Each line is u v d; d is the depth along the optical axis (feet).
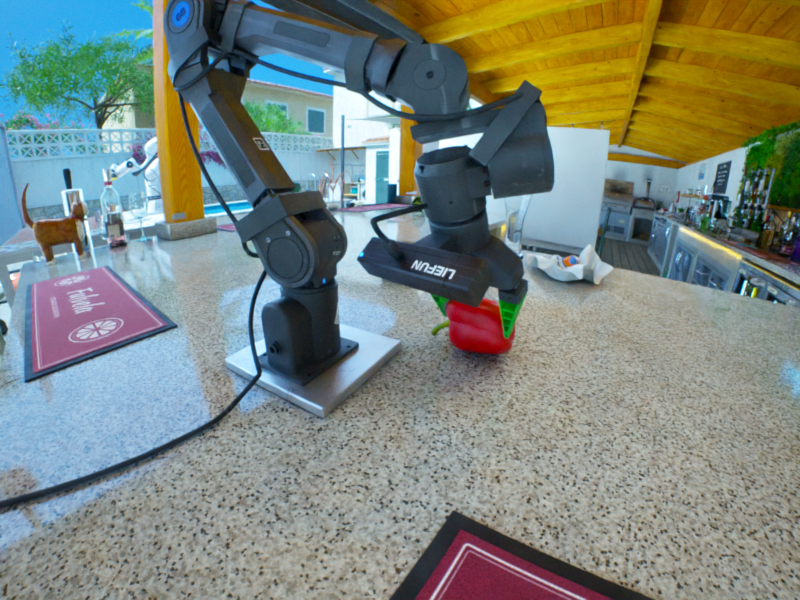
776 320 1.653
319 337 1.124
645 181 23.740
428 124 0.812
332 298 1.123
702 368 1.157
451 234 0.944
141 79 22.903
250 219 0.951
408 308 1.780
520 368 1.228
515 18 5.921
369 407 1.007
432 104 0.757
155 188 7.731
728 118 10.078
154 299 1.782
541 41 7.754
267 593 0.457
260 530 0.580
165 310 1.635
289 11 3.930
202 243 3.406
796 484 0.566
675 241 10.895
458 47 8.392
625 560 0.496
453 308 1.263
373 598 0.468
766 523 0.495
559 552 0.537
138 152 23.094
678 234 10.676
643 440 0.814
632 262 16.856
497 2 5.964
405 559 0.545
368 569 0.522
